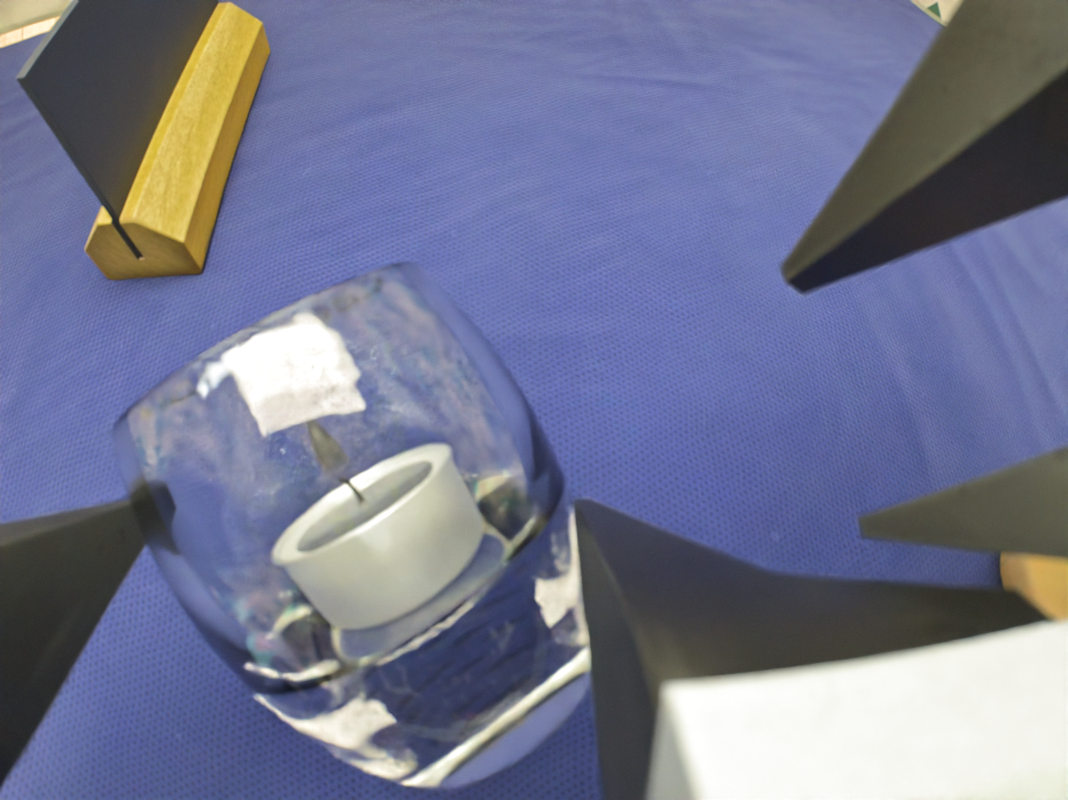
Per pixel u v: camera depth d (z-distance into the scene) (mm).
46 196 222
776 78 299
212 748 140
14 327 192
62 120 140
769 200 252
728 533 182
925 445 203
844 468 195
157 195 187
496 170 244
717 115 276
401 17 294
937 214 61
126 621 152
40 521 73
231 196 227
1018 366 225
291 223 223
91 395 183
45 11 283
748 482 190
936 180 55
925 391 214
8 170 228
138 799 131
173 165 195
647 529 75
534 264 223
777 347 216
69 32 137
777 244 240
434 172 240
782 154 268
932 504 52
